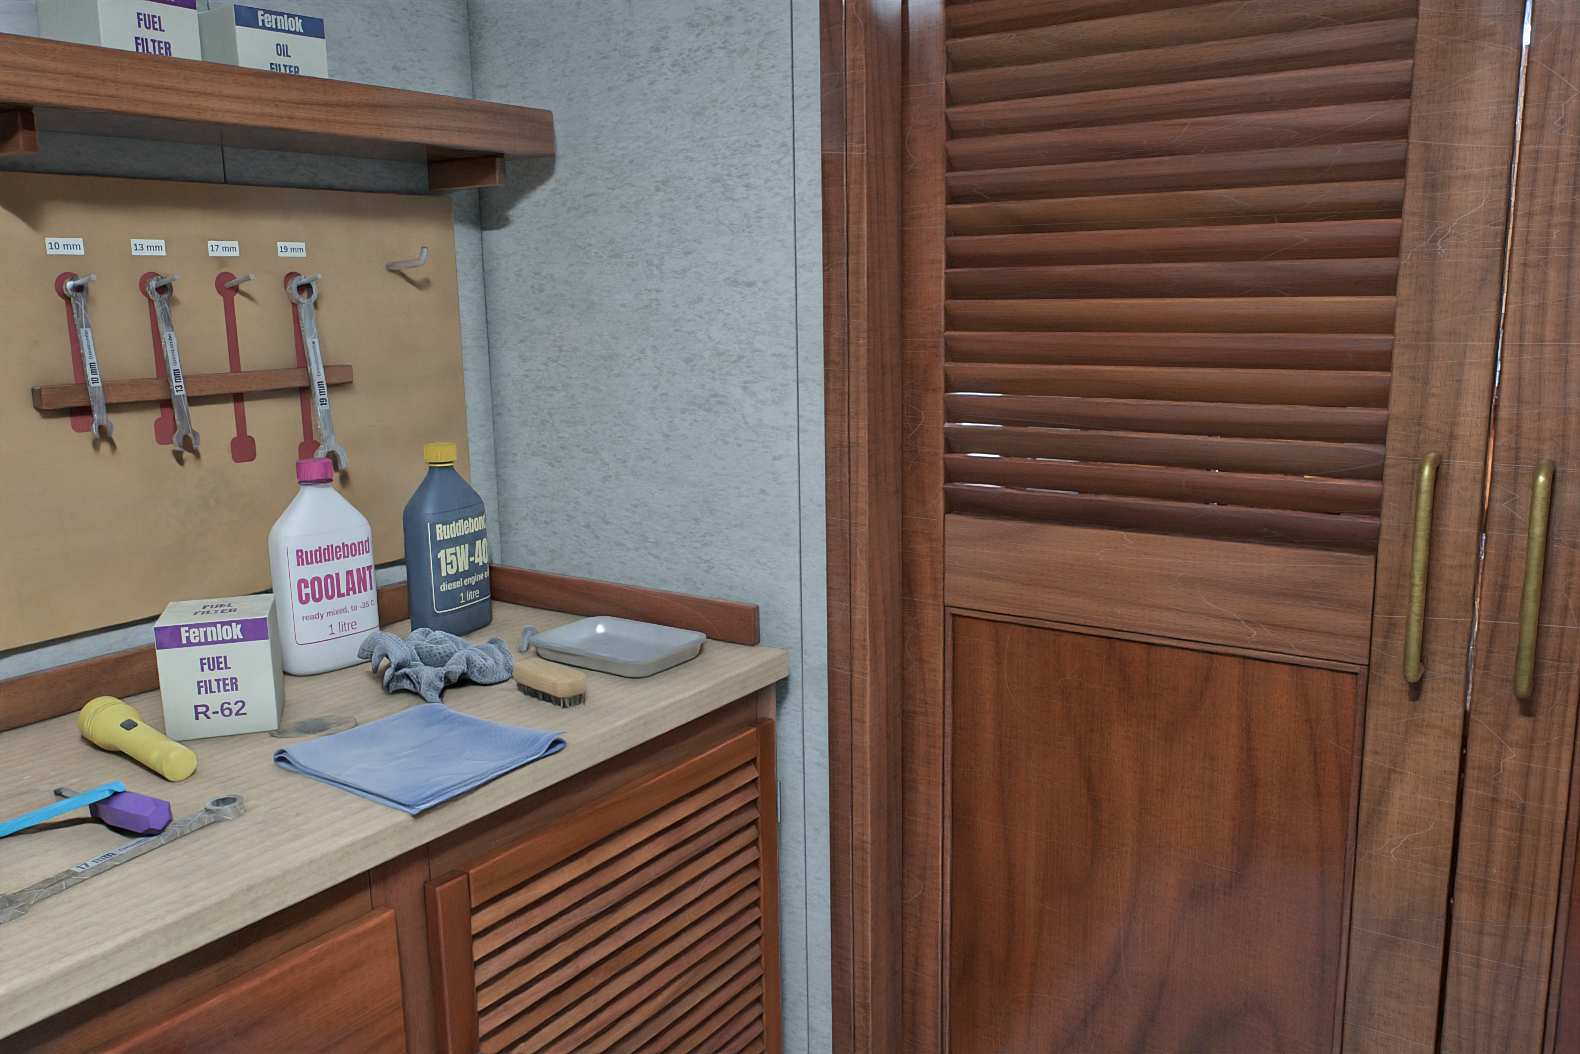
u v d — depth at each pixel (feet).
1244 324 4.226
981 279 4.698
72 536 4.321
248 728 4.123
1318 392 4.118
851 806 5.062
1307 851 4.374
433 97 4.699
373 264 5.224
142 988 2.951
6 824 3.369
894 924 5.275
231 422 4.767
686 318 5.163
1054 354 4.616
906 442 4.969
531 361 5.705
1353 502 4.115
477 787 3.675
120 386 4.336
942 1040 5.365
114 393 4.321
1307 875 4.388
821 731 5.122
